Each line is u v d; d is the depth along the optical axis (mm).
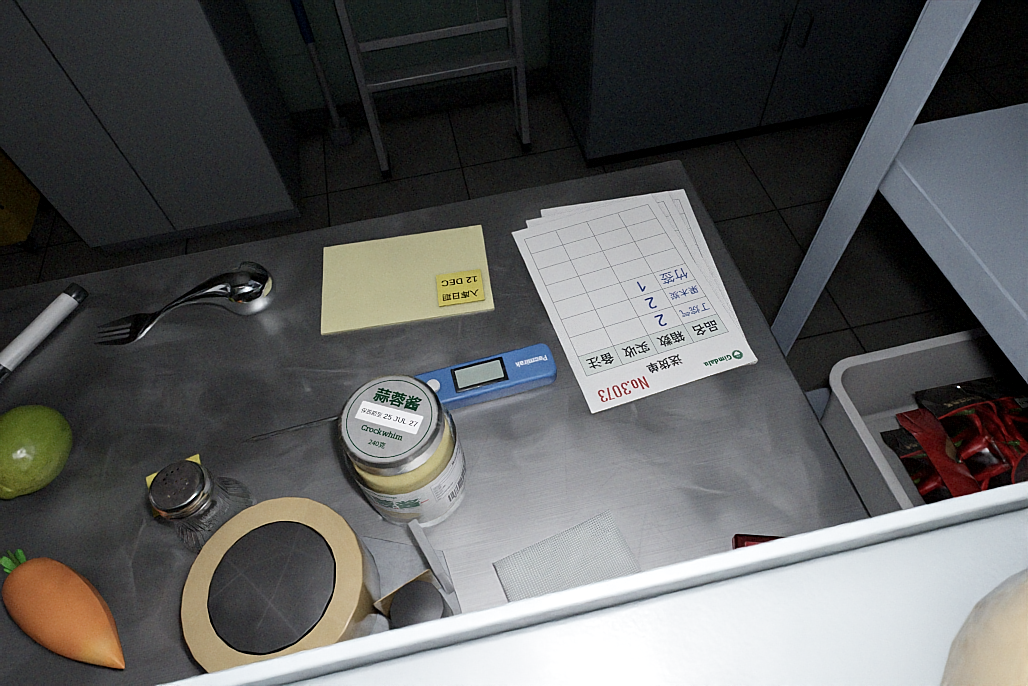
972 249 402
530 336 543
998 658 127
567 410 502
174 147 1546
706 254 579
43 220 1904
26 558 464
